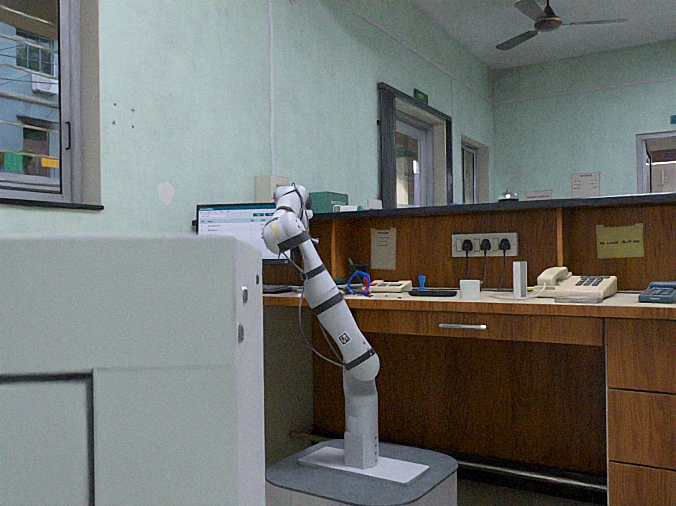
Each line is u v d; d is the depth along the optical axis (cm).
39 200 250.7
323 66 407.6
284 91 370.0
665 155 1038.1
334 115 418.6
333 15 419.2
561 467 227.5
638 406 153.7
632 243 214.7
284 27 370.8
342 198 398.5
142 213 276.8
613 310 155.2
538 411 231.7
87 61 262.4
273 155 357.3
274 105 361.4
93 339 21.5
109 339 21.5
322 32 407.1
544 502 221.6
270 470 172.1
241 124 335.8
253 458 36.0
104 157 259.9
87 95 262.5
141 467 21.6
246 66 340.1
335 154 419.1
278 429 261.8
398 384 262.0
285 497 160.2
